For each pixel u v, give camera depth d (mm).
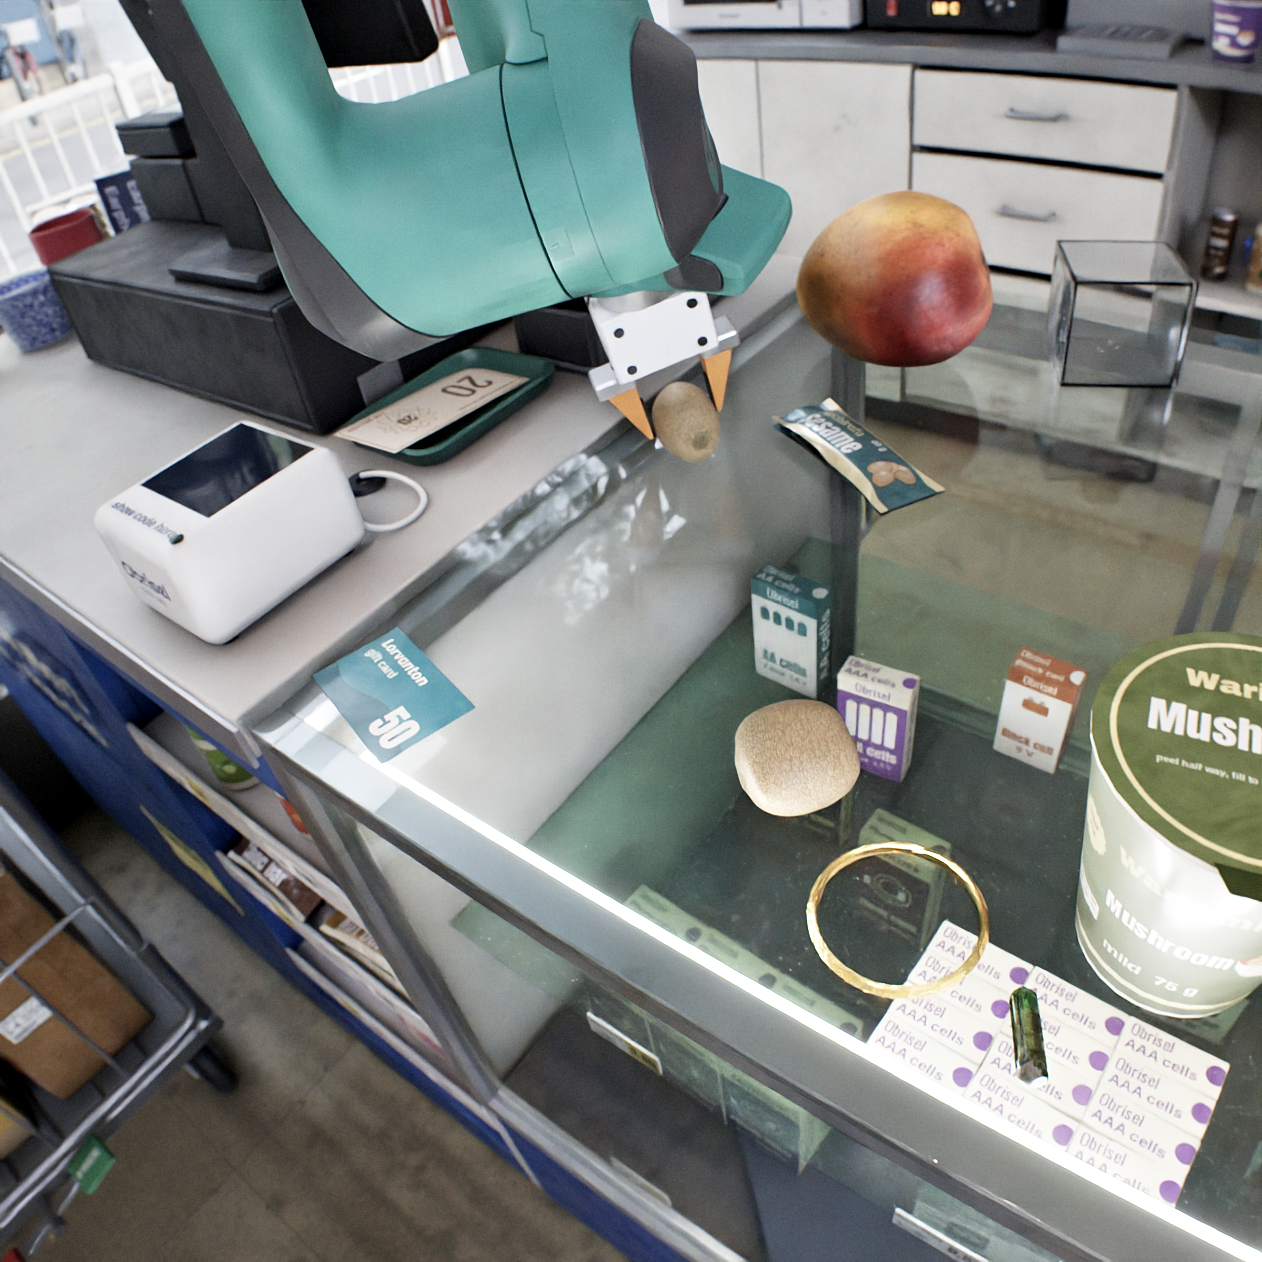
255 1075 1262
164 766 795
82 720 990
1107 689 282
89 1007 1033
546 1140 758
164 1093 1252
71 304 851
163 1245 1092
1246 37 1355
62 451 760
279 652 517
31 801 1589
